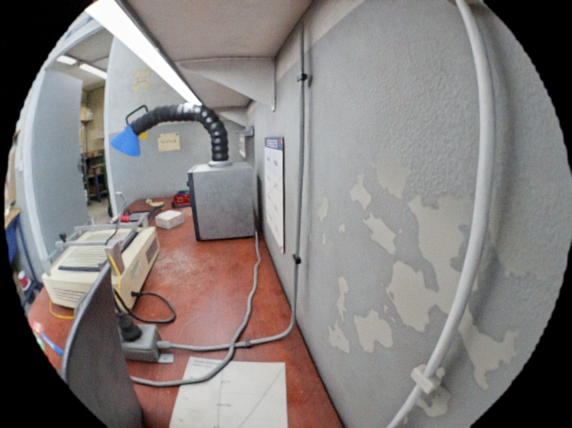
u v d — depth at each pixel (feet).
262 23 0.836
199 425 0.578
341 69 0.563
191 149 4.015
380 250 0.485
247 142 3.868
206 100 2.838
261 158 2.245
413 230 0.379
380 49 0.387
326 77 0.663
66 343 0.170
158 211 3.252
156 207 3.237
